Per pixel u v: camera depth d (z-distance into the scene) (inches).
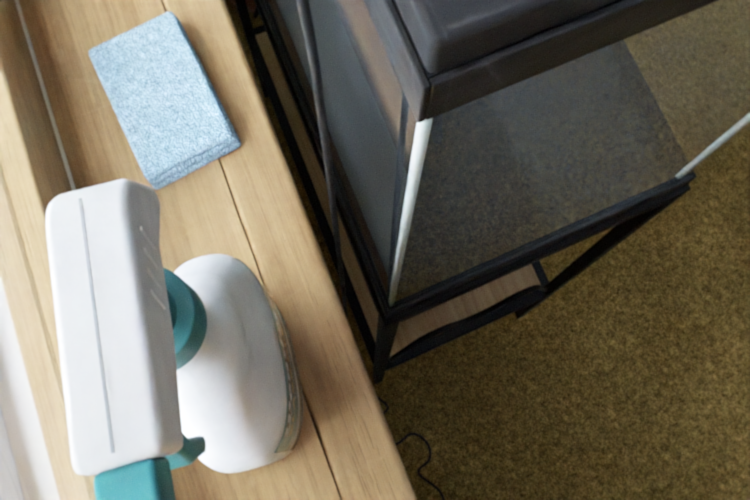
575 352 51.12
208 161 18.40
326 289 17.80
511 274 43.49
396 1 8.10
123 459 6.58
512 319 51.62
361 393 17.16
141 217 7.76
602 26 8.48
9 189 15.50
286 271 17.89
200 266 12.56
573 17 8.18
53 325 14.76
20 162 15.66
